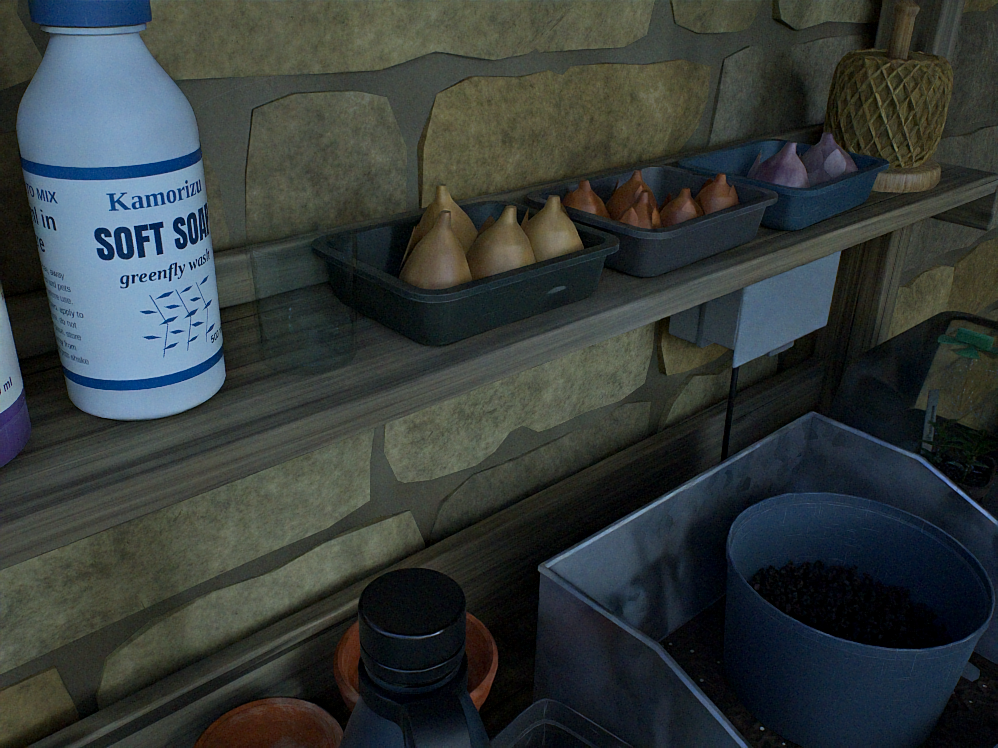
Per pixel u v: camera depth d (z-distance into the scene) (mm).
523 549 783
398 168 607
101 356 383
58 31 343
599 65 697
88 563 546
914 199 775
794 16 840
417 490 732
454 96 617
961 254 1342
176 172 367
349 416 427
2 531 334
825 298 883
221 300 515
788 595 755
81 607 558
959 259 1342
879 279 986
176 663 619
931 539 739
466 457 753
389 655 378
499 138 644
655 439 885
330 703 685
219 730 581
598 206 609
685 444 906
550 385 786
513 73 650
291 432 407
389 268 557
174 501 379
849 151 805
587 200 607
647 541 707
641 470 867
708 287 594
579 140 706
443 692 392
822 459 836
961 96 1134
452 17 591
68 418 405
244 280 521
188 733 601
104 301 372
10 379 360
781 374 1021
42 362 454
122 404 393
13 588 519
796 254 657
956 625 712
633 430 898
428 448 716
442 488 752
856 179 696
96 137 345
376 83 578
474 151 634
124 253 365
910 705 642
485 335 498
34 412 409
